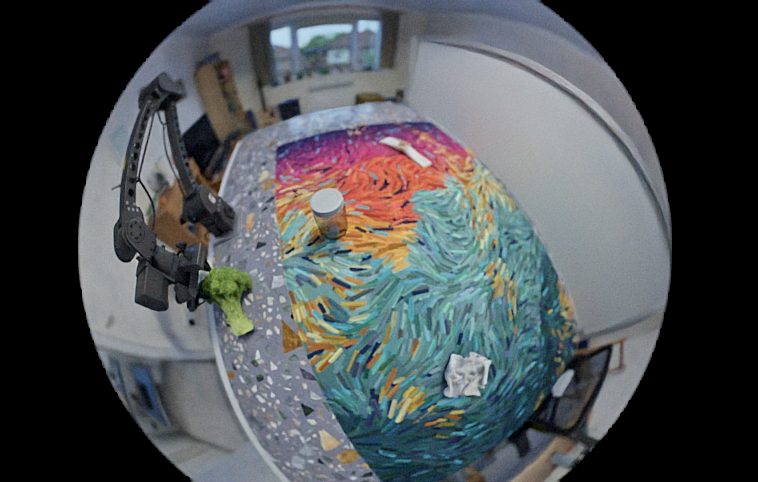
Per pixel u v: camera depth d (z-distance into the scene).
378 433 0.238
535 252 0.480
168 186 0.533
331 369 0.313
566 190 0.345
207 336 0.805
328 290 0.396
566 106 0.172
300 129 0.762
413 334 0.359
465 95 0.576
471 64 0.409
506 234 0.504
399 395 0.291
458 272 0.433
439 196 0.554
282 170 0.587
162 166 0.422
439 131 0.812
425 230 0.487
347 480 0.140
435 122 0.881
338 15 0.787
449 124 0.796
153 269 0.107
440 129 0.830
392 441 0.226
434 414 0.263
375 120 0.820
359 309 0.381
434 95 0.759
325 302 0.383
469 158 0.701
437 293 0.406
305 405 0.263
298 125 0.791
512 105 0.391
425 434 0.234
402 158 0.641
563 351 0.294
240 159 0.647
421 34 1.306
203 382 0.656
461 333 0.360
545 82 0.182
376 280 0.414
